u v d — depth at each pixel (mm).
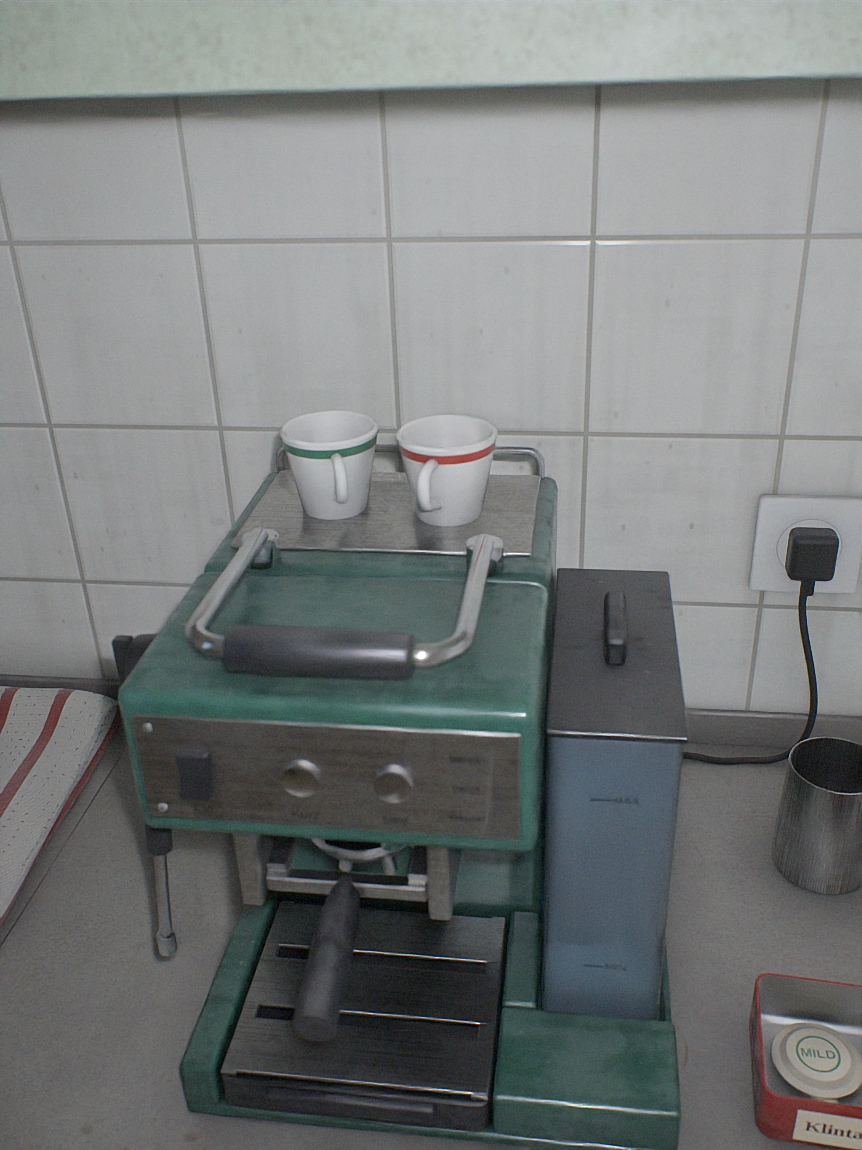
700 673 935
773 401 812
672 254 772
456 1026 680
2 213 824
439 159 762
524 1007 657
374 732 507
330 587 603
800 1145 623
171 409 883
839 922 771
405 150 763
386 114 753
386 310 819
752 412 819
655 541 881
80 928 791
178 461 905
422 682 515
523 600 582
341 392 856
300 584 607
